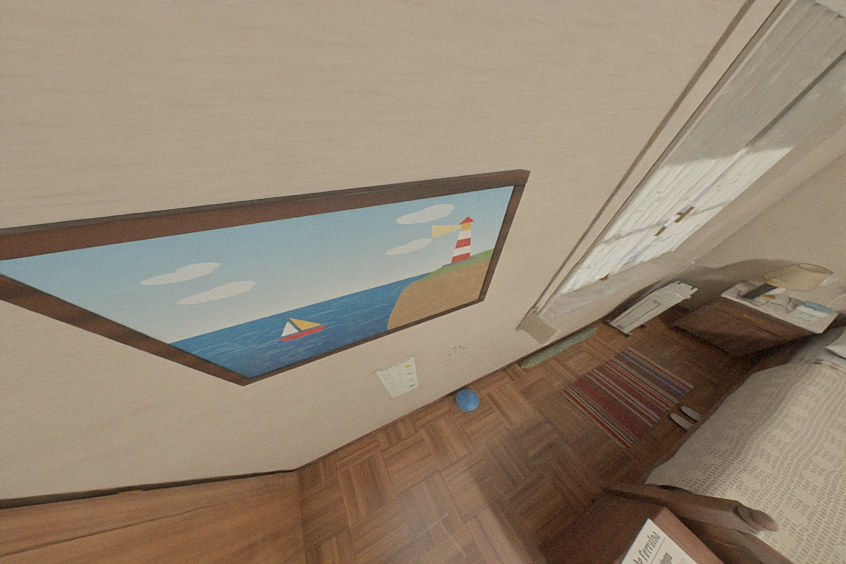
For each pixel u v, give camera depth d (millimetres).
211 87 150
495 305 672
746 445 905
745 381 1339
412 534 1027
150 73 137
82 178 155
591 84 270
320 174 216
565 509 1091
